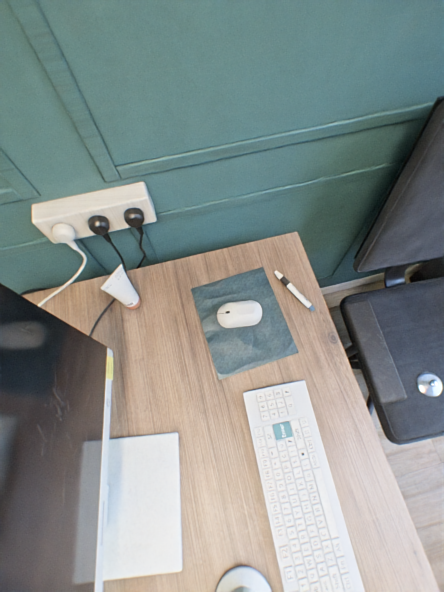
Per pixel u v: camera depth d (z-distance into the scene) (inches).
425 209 27.38
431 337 36.87
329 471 23.66
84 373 17.97
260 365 26.98
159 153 22.04
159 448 24.36
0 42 14.36
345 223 38.04
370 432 25.04
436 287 39.36
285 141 23.62
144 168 22.55
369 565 21.88
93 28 14.76
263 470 23.37
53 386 14.73
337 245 43.08
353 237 42.09
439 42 19.85
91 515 17.22
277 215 32.76
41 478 13.20
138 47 15.92
